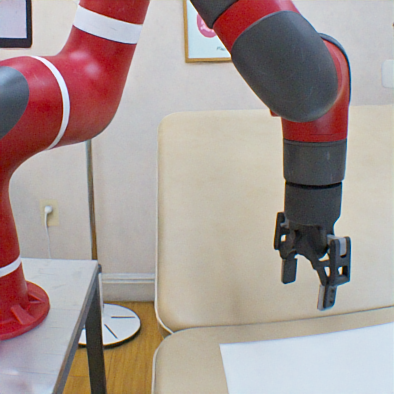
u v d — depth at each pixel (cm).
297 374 46.7
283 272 60.9
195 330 59.7
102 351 86.2
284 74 41.3
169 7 189.3
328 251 50.9
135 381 138.7
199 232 77.7
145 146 193.9
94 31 68.8
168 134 105.8
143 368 146.3
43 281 77.2
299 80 41.0
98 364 85.3
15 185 198.7
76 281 77.4
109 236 197.6
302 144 52.6
